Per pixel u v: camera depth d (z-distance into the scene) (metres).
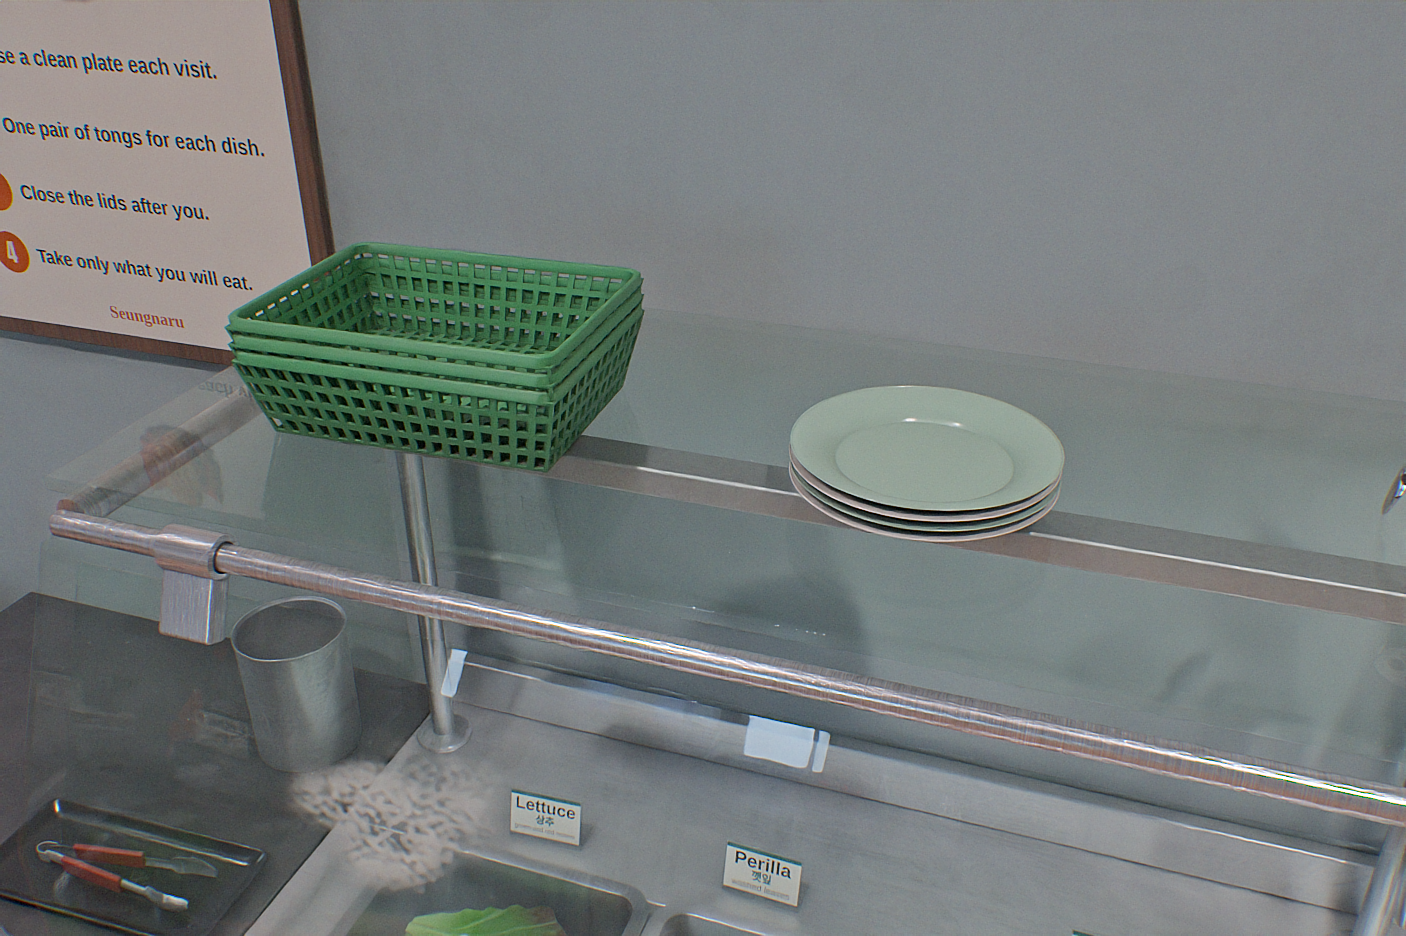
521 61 1.056
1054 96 0.926
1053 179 0.953
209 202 1.217
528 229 1.128
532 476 1.254
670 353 1.136
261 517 1.413
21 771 1.312
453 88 1.089
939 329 1.039
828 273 1.049
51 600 1.593
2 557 1.607
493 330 0.941
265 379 0.827
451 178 1.131
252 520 1.420
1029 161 0.953
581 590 1.301
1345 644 1.043
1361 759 1.086
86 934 1.122
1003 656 1.163
